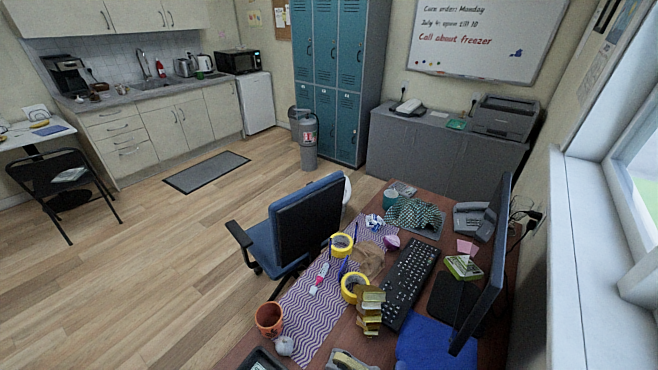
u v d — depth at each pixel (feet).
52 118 7.896
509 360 2.539
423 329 2.821
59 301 5.553
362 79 8.086
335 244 3.817
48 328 5.088
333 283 3.281
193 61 11.102
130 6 8.102
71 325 5.139
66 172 6.982
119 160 8.501
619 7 3.795
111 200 8.445
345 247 3.574
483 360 2.580
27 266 6.289
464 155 7.300
